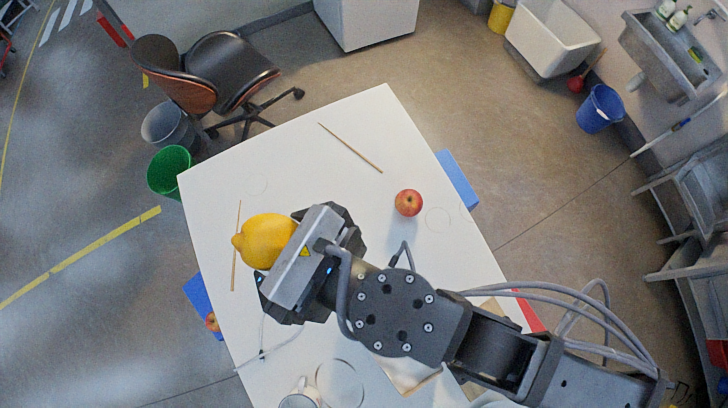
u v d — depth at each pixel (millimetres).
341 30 1626
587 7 1409
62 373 1161
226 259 682
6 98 1984
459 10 2000
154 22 1445
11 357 1144
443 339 163
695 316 1070
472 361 215
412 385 555
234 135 1643
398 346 168
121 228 1467
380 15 1593
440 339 164
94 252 1419
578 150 1596
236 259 682
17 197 1553
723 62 744
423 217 710
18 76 2090
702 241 1201
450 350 225
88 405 1114
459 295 244
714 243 1000
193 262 1408
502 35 1913
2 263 1371
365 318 179
